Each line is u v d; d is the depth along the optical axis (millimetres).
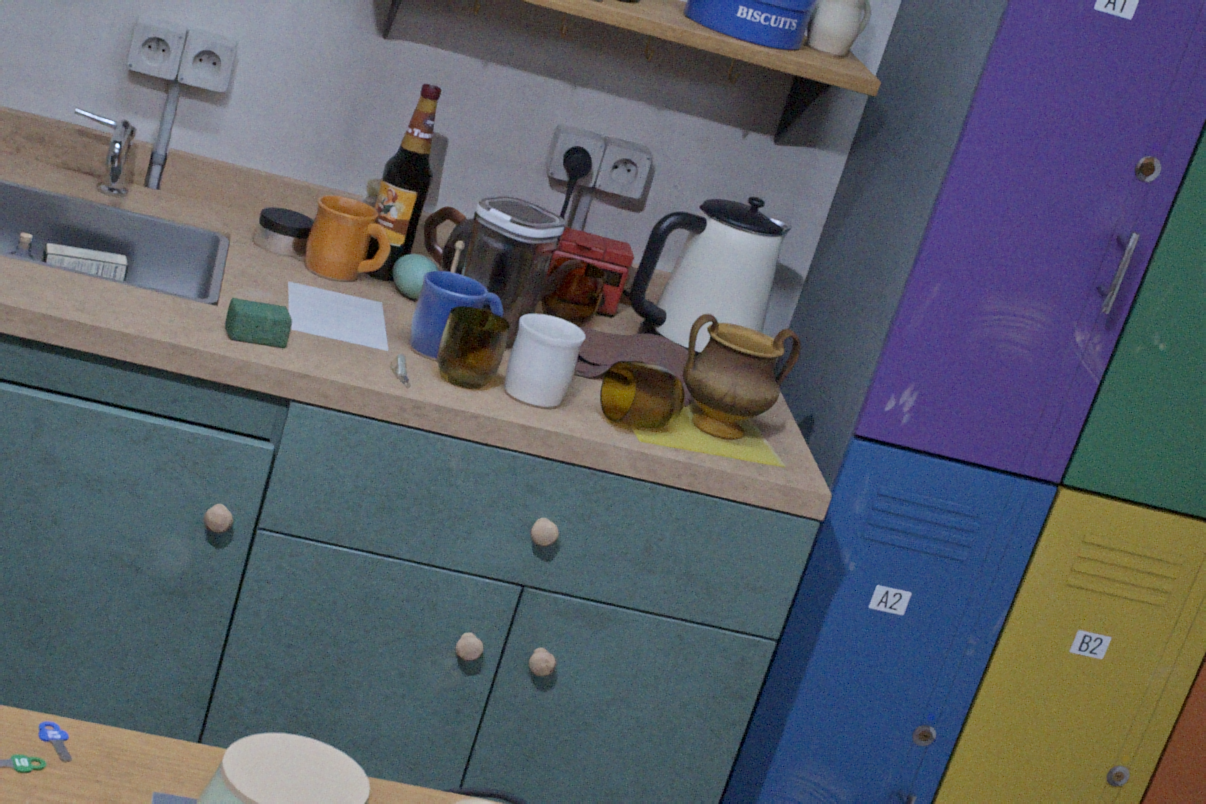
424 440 2573
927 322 2748
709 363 2696
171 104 2974
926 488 2838
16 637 2616
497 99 3036
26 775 1567
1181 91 2666
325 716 2700
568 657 2704
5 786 1546
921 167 2780
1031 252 2726
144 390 2533
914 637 2921
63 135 2972
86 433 2526
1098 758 3025
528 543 2638
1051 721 2994
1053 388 2802
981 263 2725
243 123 3013
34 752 1597
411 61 3004
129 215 2889
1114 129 2675
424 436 2571
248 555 2627
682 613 2696
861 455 2810
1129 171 2698
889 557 2871
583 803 2787
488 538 2630
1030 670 2959
